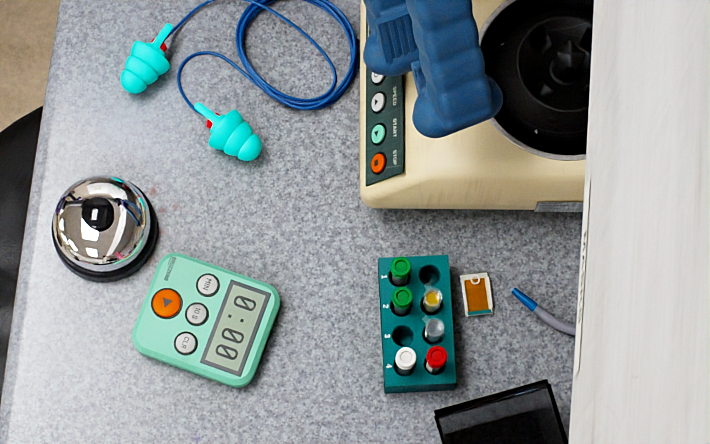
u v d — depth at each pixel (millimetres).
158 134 1257
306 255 1233
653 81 455
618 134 516
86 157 1251
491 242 1237
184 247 1233
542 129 1177
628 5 518
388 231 1238
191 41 1277
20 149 1561
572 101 1171
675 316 390
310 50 1276
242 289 1207
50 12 2264
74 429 1196
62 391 1203
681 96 409
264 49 1276
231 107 1263
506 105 1185
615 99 530
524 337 1218
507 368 1212
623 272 480
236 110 1240
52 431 1195
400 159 1171
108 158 1251
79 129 1257
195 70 1271
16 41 2252
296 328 1218
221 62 1273
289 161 1252
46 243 1233
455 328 1219
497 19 1204
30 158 1557
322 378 1208
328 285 1227
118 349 1212
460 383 1209
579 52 1158
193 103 1264
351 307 1223
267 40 1278
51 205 1241
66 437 1194
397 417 1201
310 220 1240
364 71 1221
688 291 377
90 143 1254
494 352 1215
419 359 1188
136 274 1227
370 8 1137
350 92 1267
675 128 414
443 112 1062
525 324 1221
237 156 1253
